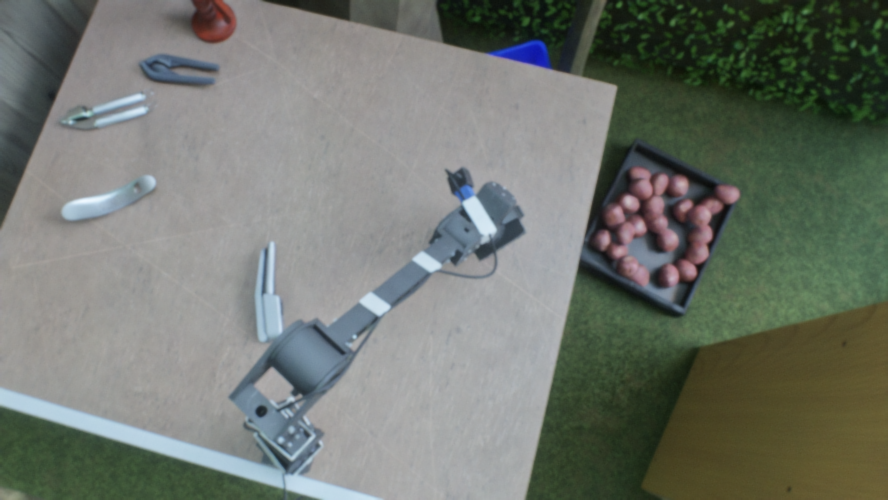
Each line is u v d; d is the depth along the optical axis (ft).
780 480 4.270
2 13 5.026
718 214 7.325
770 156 7.542
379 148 4.851
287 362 2.727
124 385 4.471
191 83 4.966
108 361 4.506
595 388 6.965
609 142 7.578
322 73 4.984
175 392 4.461
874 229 7.353
